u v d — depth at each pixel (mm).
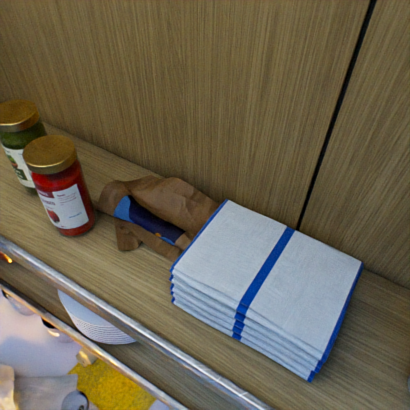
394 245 587
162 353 553
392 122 462
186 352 549
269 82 517
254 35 484
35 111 643
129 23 581
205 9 497
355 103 472
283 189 637
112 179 788
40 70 789
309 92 495
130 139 778
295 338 468
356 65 441
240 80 540
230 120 600
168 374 833
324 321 480
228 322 528
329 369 538
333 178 566
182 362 527
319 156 555
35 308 907
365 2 394
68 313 838
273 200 667
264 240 564
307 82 488
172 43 562
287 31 458
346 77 462
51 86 806
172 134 697
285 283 515
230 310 511
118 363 823
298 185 612
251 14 468
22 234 686
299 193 623
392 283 637
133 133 759
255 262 536
